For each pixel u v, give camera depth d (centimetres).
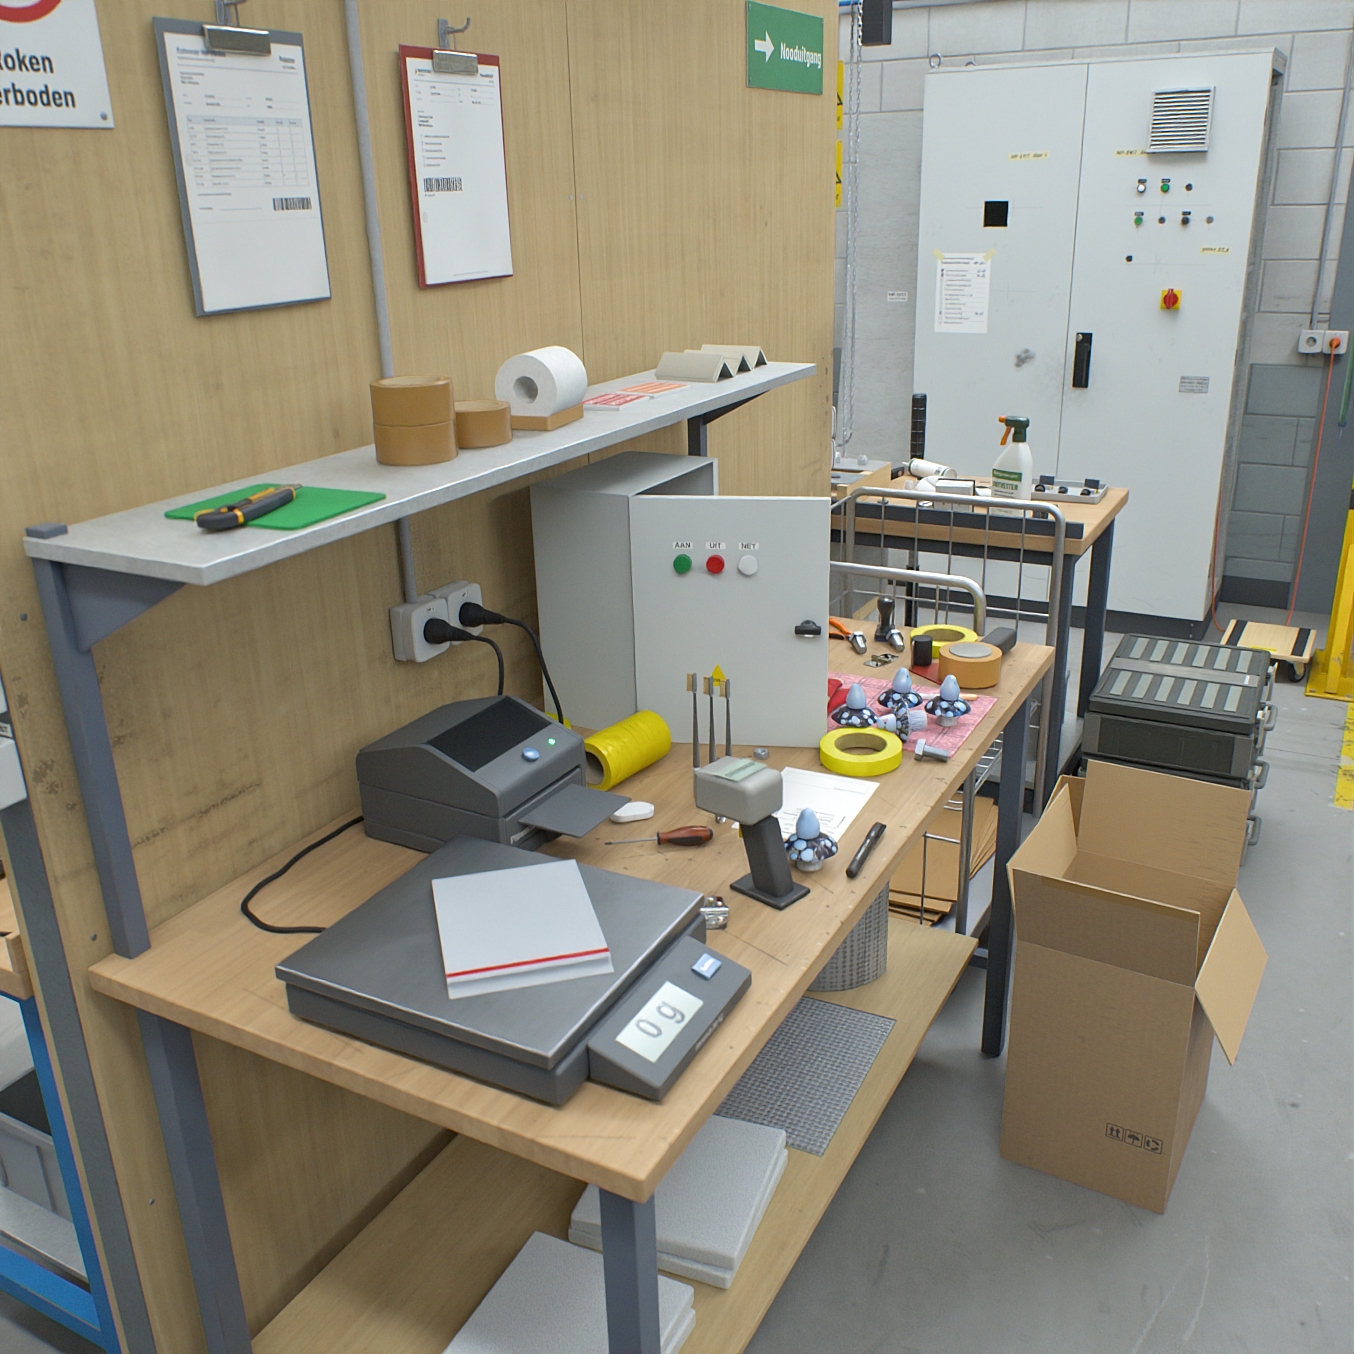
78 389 139.9
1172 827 245.3
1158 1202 228.0
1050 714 334.2
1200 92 438.0
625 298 235.3
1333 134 477.2
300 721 177.7
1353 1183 234.2
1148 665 345.1
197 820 164.0
